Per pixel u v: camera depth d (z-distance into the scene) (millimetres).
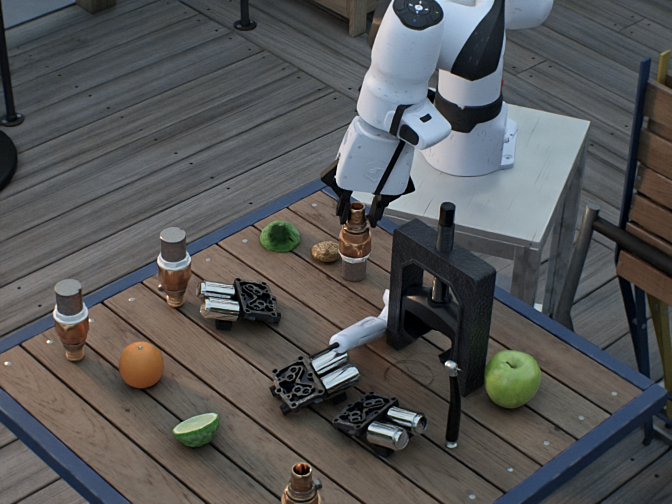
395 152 2094
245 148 3882
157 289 2228
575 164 2809
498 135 2699
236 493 1900
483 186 2694
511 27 2556
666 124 2386
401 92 2025
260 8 4498
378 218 2204
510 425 2009
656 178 2457
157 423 2000
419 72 2004
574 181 2925
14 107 3951
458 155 2703
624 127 4004
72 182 3746
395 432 1919
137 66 4210
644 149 2449
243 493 1901
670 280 2511
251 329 2159
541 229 2593
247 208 3669
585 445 1978
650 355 3257
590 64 4272
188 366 2093
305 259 2296
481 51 2052
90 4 4438
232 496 1896
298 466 1773
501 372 1991
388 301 2160
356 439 1985
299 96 4092
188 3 4517
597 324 3339
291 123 3982
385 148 2098
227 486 1910
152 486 1907
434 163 2736
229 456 1954
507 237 2582
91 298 2207
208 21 4427
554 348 2137
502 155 2758
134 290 2225
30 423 1992
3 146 3808
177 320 2172
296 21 4436
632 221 2544
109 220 3620
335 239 2344
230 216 3641
